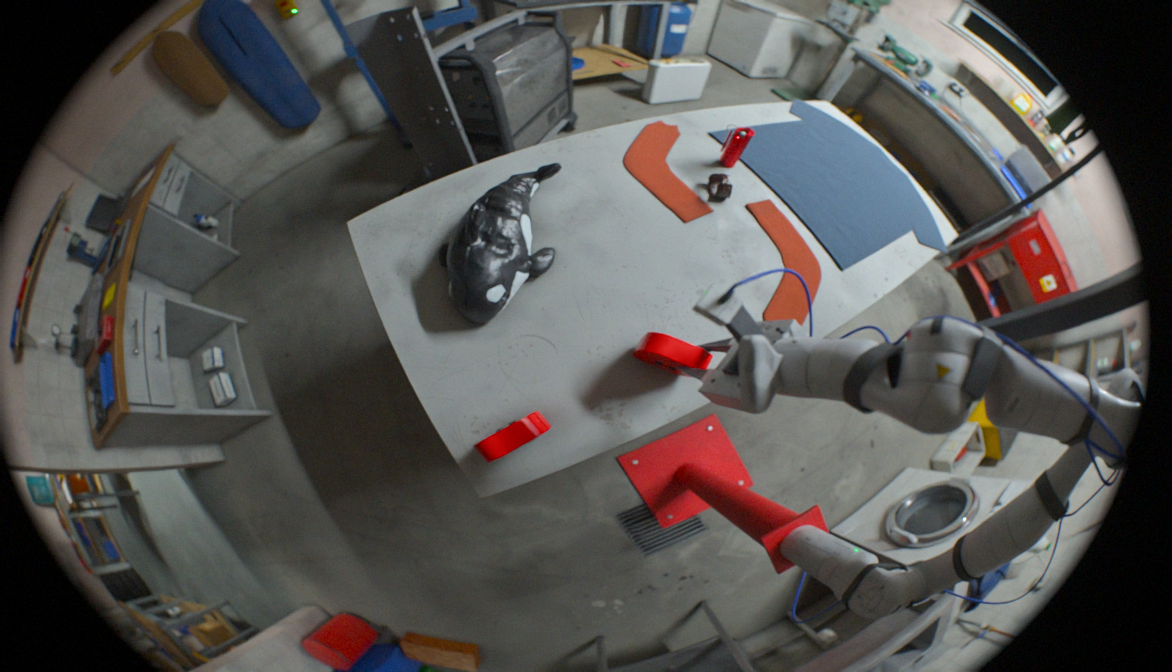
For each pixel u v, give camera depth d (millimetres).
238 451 1276
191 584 942
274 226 1589
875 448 1223
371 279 650
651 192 681
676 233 658
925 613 286
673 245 652
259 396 1348
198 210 1409
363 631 942
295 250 1535
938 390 149
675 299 625
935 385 152
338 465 1272
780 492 1207
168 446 908
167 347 1107
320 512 1212
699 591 1101
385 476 1262
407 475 1264
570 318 621
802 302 615
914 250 651
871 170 713
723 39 1642
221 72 650
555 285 636
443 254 635
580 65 1552
